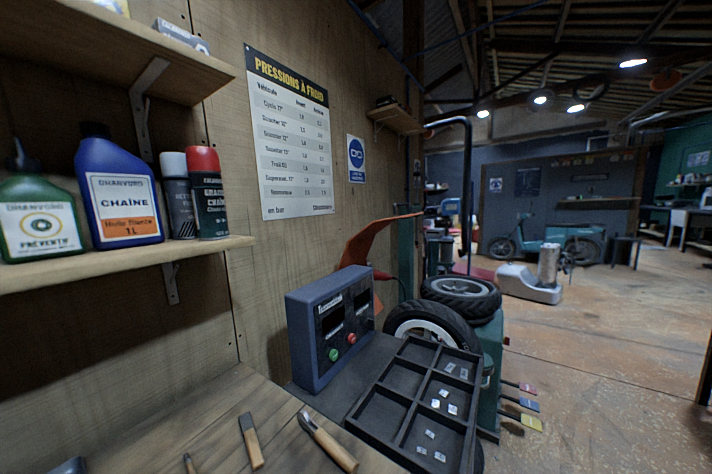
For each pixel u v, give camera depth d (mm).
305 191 969
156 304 575
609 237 4178
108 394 513
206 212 494
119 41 365
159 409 593
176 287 603
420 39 1985
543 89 4542
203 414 551
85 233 471
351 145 1224
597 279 3577
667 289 3103
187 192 535
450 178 10156
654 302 2772
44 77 419
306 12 918
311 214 1007
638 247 3822
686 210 4690
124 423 538
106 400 511
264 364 853
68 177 448
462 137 9631
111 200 432
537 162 4637
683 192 5809
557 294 2790
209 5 633
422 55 2050
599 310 2655
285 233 897
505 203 5057
